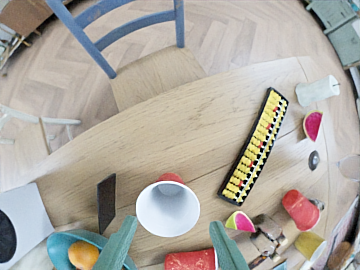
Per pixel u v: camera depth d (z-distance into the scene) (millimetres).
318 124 227
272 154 273
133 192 275
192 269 227
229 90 263
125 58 966
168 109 264
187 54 537
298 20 915
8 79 925
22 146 554
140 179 273
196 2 921
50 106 981
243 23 943
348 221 1153
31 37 888
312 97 217
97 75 972
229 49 968
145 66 539
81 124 999
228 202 279
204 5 925
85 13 223
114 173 269
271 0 896
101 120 1001
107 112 996
